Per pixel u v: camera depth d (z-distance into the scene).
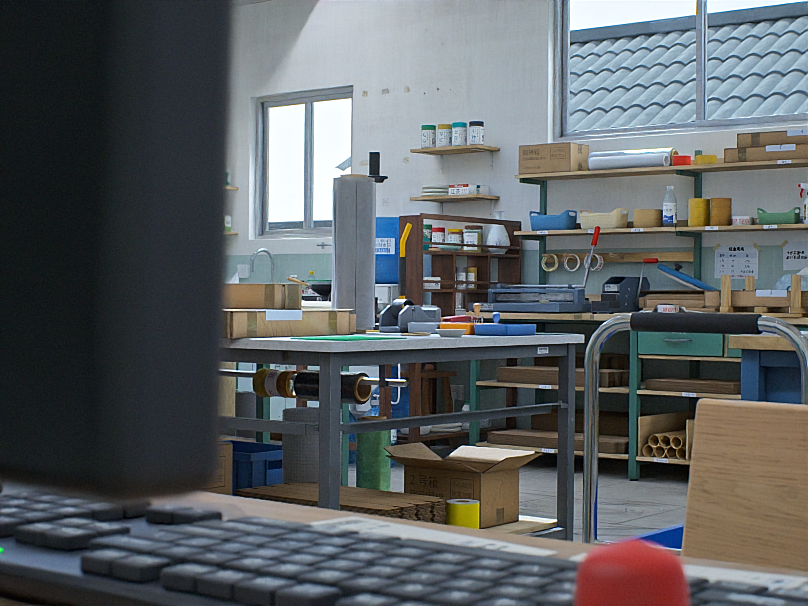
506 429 7.947
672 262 7.434
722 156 7.254
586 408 2.343
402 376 8.014
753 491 0.940
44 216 0.176
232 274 9.495
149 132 0.170
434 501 4.174
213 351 0.178
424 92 8.474
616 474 7.044
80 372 0.171
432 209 8.435
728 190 7.233
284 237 9.270
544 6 7.939
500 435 7.292
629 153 7.391
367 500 4.183
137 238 0.169
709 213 7.096
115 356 0.168
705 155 7.036
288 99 9.285
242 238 9.437
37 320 0.177
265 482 4.942
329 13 8.955
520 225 7.970
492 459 4.610
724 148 6.963
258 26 9.349
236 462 4.922
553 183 7.900
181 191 0.173
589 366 2.339
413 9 8.528
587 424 2.341
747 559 0.935
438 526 0.764
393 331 4.511
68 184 0.173
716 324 2.191
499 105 8.131
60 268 0.174
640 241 7.554
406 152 8.560
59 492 0.176
